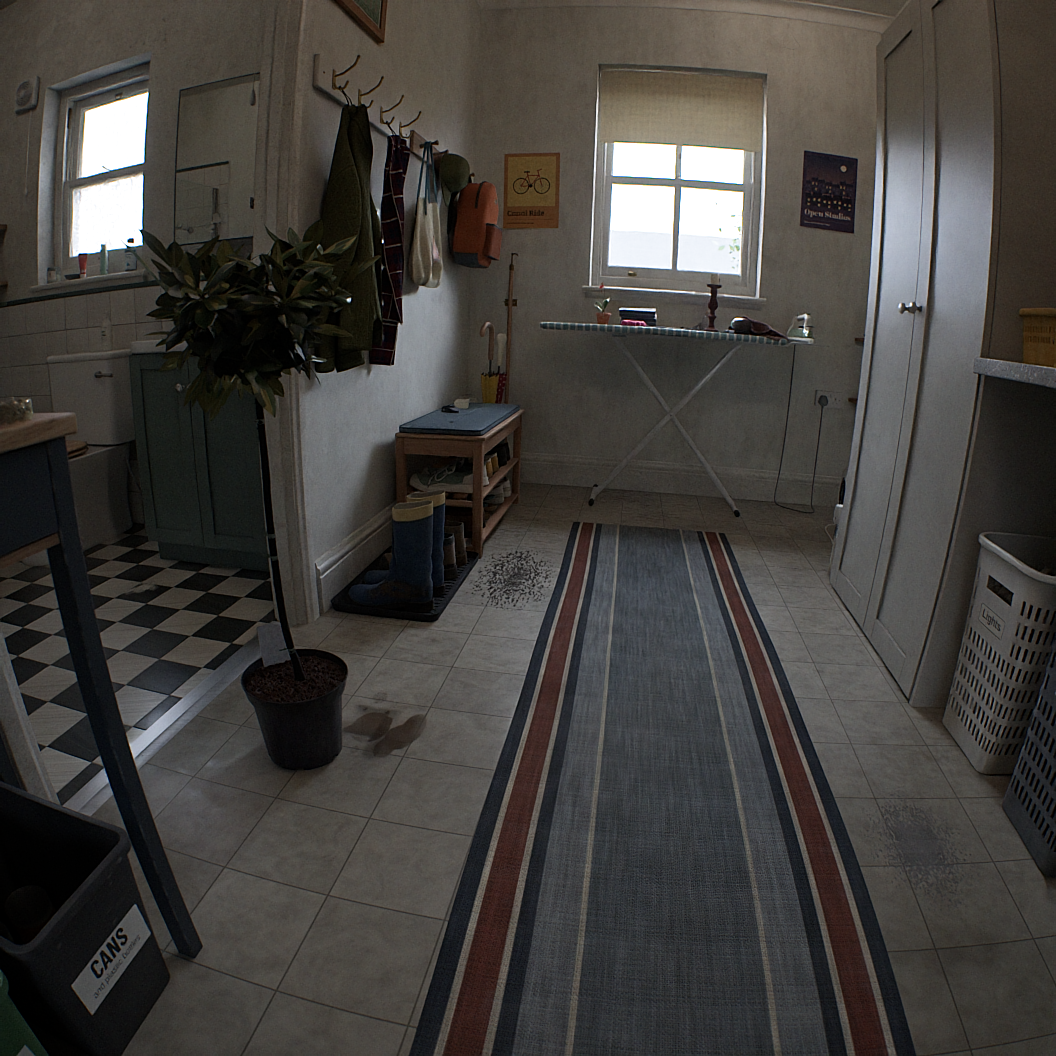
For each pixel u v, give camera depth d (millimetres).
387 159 1906
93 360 2290
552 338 3430
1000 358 1255
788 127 2894
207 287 856
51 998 510
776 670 1709
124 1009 617
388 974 808
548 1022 744
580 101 3012
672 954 857
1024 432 1275
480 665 1712
